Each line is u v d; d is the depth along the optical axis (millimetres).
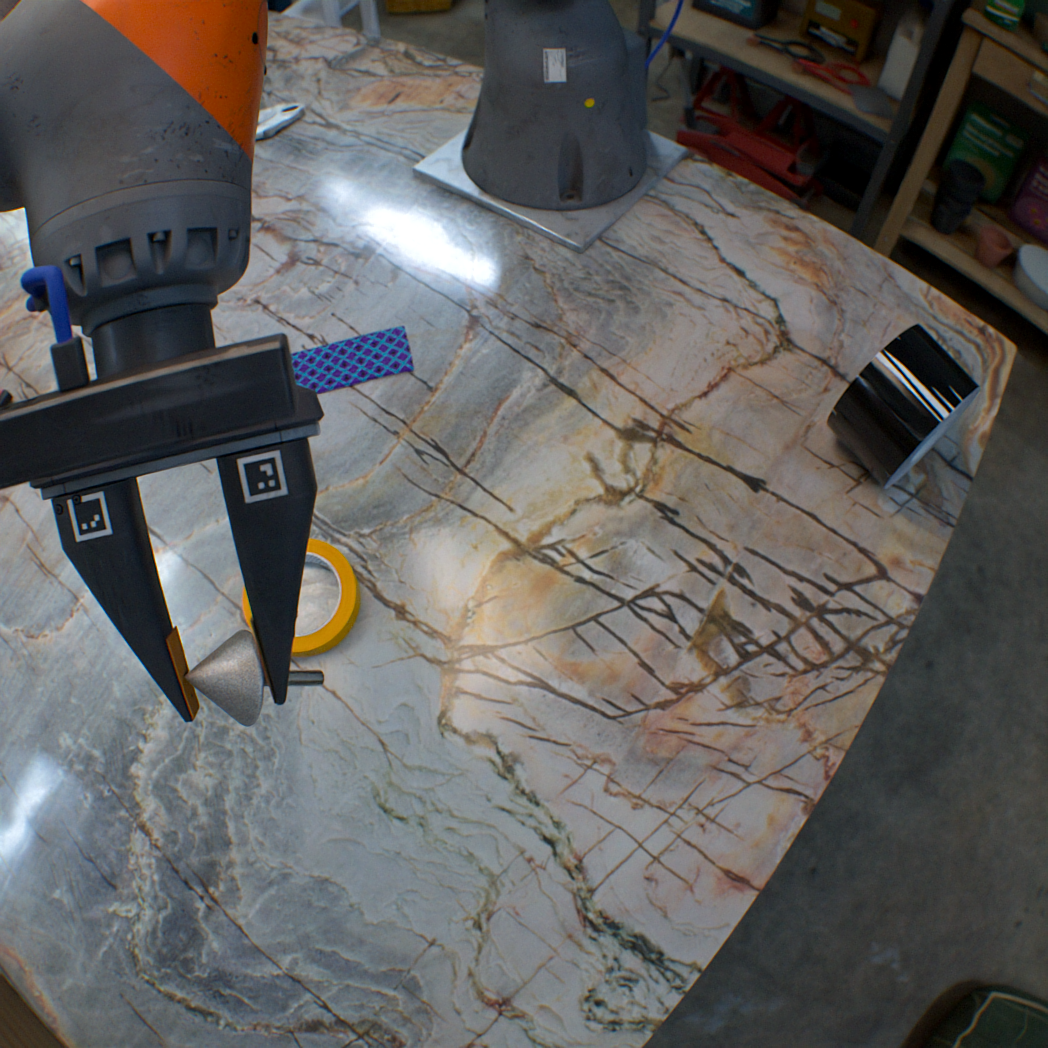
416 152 952
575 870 583
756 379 790
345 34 1120
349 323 820
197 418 238
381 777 616
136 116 229
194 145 248
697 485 735
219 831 589
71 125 221
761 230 892
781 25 1763
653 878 579
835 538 712
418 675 655
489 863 586
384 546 706
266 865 578
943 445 760
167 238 251
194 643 663
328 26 1139
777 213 908
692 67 2184
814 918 1237
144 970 525
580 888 577
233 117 262
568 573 696
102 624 668
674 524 717
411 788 612
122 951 531
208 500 726
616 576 695
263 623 310
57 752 610
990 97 1620
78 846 571
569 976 543
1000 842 1274
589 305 830
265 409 243
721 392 782
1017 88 1165
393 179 927
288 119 981
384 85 1034
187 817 593
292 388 248
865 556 703
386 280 847
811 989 1172
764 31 1735
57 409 222
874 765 1366
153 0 215
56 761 606
